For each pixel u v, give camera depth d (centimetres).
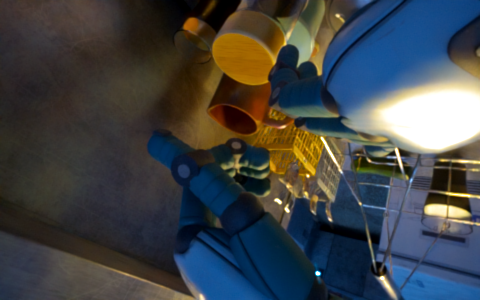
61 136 38.7
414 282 172.0
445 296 171.6
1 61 33.8
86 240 38.9
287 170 59.5
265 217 10.8
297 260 10.3
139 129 47.5
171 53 52.3
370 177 257.0
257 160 14.7
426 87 6.2
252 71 27.2
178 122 53.7
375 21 6.2
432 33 5.5
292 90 10.4
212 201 11.1
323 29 46.9
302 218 386.8
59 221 38.6
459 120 7.0
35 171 36.5
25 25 35.5
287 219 83.2
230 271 10.3
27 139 35.8
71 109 39.6
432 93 6.3
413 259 157.6
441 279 146.2
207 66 59.2
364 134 9.0
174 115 52.9
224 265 10.4
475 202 157.3
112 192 44.1
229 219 10.8
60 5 38.4
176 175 11.7
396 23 5.9
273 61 25.0
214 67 60.8
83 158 40.9
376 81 6.6
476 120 6.9
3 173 34.0
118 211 44.9
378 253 167.7
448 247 151.8
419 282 167.4
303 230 389.3
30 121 36.0
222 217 10.9
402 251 162.0
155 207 50.0
